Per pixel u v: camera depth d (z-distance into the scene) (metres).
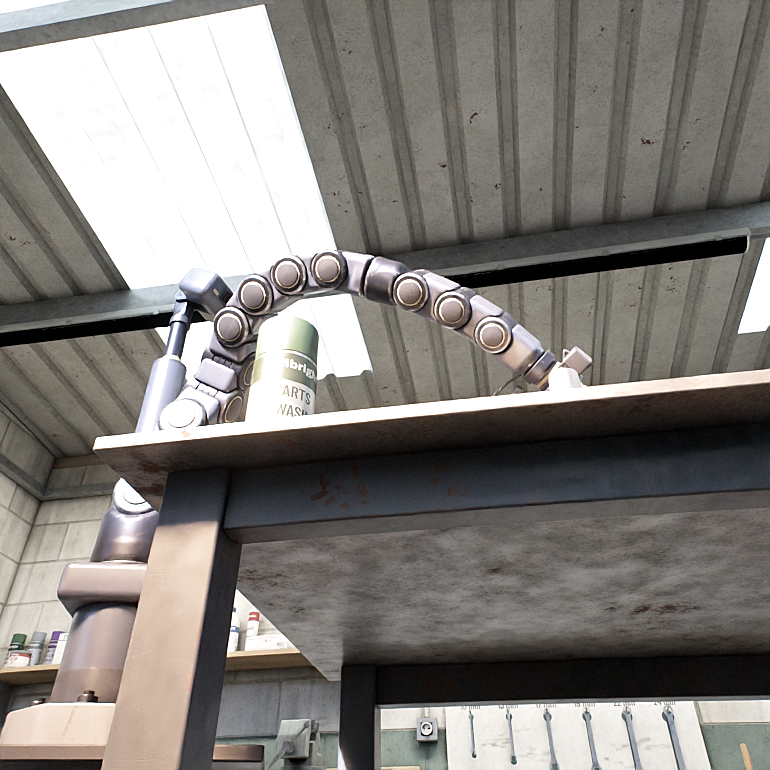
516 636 0.877
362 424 0.476
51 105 2.541
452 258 2.936
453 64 2.412
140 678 0.439
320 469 0.510
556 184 2.779
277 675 3.246
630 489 0.457
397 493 0.487
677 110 2.540
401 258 2.995
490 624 0.839
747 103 2.493
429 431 0.483
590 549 0.651
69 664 0.692
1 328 3.179
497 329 0.788
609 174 2.742
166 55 2.387
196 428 0.498
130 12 2.151
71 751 0.538
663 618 0.812
